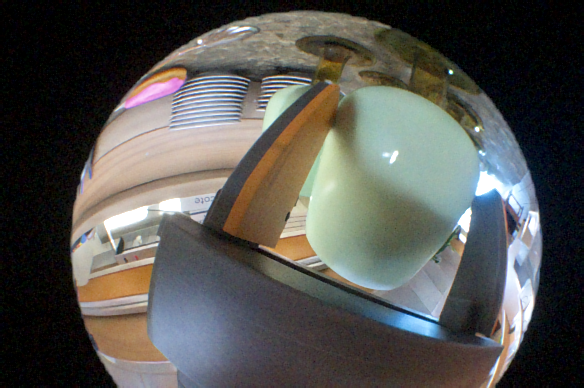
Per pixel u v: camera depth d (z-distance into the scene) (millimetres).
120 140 122
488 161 107
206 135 286
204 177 321
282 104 86
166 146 242
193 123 163
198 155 310
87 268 191
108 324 263
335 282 51
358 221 61
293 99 82
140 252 471
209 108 156
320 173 72
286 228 898
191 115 150
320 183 73
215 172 349
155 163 249
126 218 1437
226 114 190
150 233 578
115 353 189
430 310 1692
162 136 217
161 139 220
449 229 51
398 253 60
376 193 51
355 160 51
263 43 56
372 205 54
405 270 67
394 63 55
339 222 67
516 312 479
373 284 75
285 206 51
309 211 89
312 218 84
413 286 1951
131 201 218
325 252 80
